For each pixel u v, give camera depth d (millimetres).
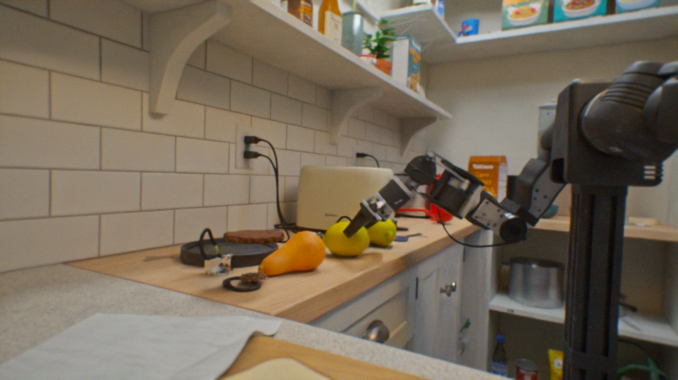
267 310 484
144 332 406
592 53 1992
